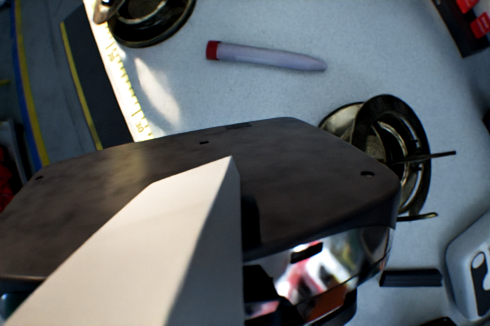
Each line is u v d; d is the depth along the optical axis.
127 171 0.088
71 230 0.058
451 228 0.263
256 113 0.296
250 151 0.091
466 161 0.259
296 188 0.066
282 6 0.288
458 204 0.262
